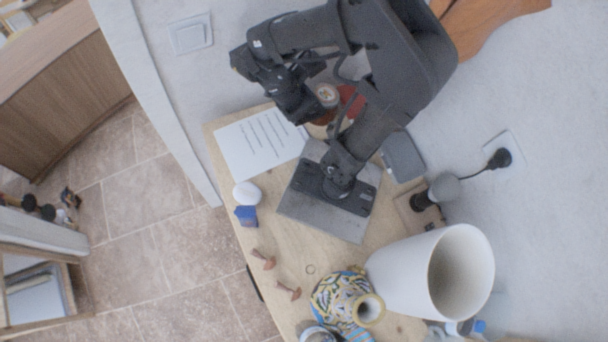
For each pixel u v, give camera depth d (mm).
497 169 411
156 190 1345
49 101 902
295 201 550
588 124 208
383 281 412
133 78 407
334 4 214
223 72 545
